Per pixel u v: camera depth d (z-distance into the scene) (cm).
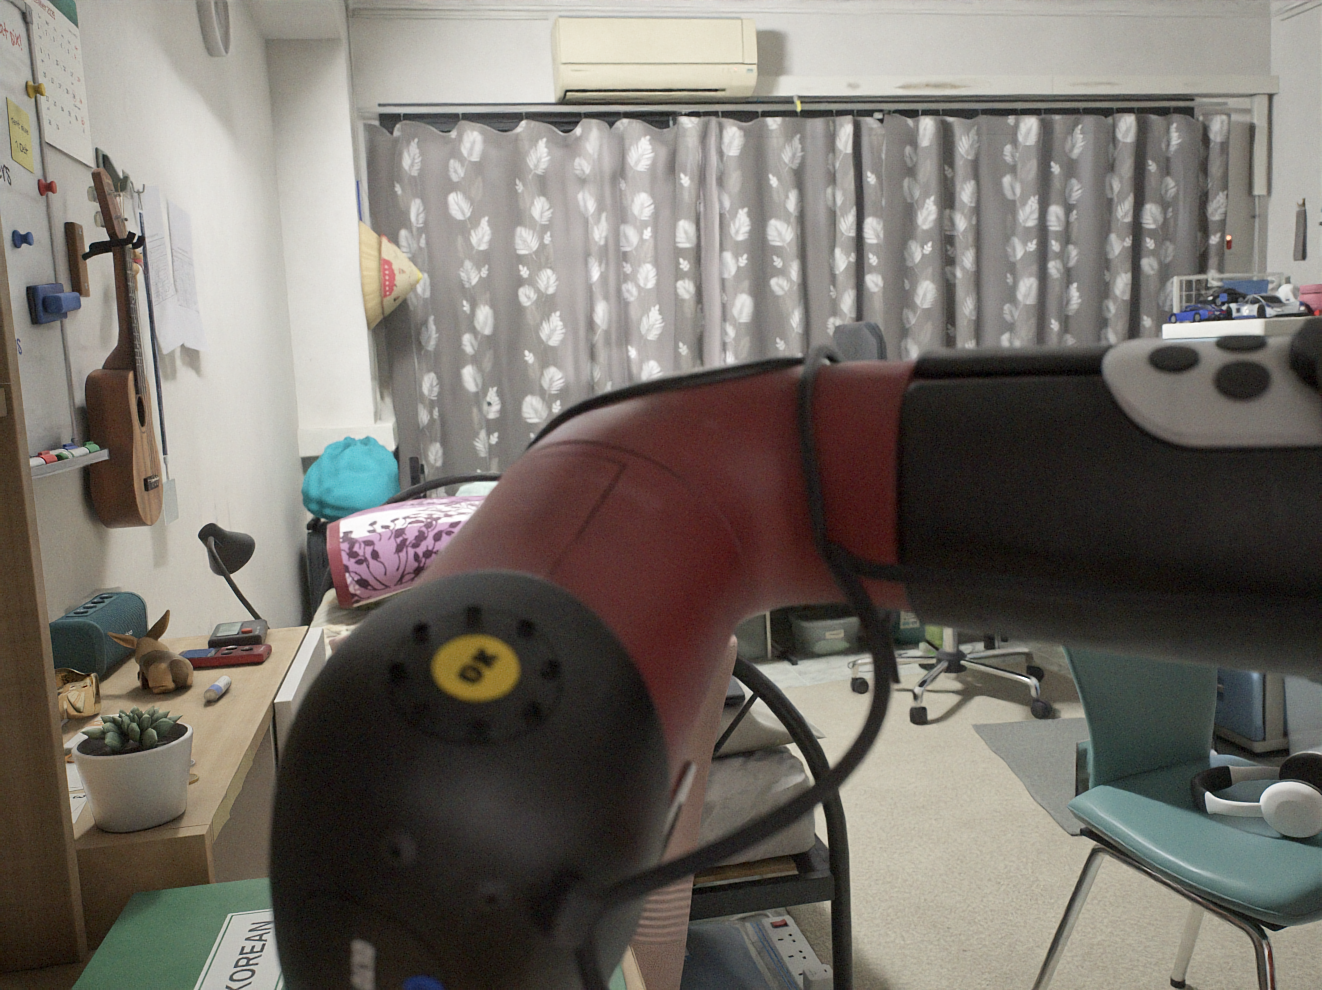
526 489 31.1
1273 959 140.4
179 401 227.1
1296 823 147.4
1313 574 26.7
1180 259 514.5
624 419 33.3
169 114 237.1
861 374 33.1
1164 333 321.5
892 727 336.1
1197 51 515.5
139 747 86.3
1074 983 199.1
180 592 216.3
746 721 181.1
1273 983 139.9
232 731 106.7
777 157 473.5
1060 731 324.1
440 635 25.1
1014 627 32.0
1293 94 511.0
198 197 261.0
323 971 25.2
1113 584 29.1
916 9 485.9
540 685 24.6
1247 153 526.0
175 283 230.5
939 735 327.3
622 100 461.8
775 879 174.6
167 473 205.5
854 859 251.2
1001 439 29.9
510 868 23.0
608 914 23.3
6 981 75.5
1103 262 508.4
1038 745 313.9
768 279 481.1
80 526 160.7
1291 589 27.1
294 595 369.3
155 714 87.0
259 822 116.6
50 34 162.0
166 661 120.7
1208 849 148.2
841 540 33.0
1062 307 506.7
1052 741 316.5
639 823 25.2
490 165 447.3
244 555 160.2
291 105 401.0
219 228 284.4
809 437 32.2
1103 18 504.8
